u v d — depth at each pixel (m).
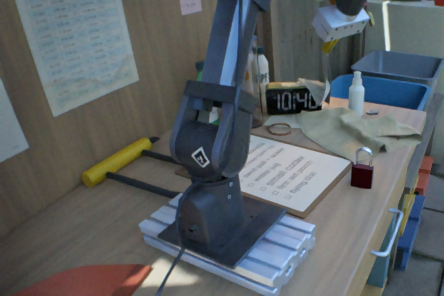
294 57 1.514
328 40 0.790
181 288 0.482
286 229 0.525
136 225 0.590
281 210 0.552
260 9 0.443
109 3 0.643
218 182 0.457
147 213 0.617
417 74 2.063
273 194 0.660
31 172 0.585
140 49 0.747
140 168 0.743
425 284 1.603
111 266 0.501
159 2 0.759
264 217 0.538
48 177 0.618
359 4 0.721
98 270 0.493
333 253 0.543
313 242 0.546
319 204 0.644
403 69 2.080
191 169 0.461
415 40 2.105
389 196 0.669
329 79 0.976
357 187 0.689
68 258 0.521
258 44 1.129
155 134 0.853
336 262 0.528
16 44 0.507
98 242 0.553
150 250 0.542
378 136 0.867
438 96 2.081
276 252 0.486
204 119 0.478
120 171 0.733
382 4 2.061
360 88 0.925
